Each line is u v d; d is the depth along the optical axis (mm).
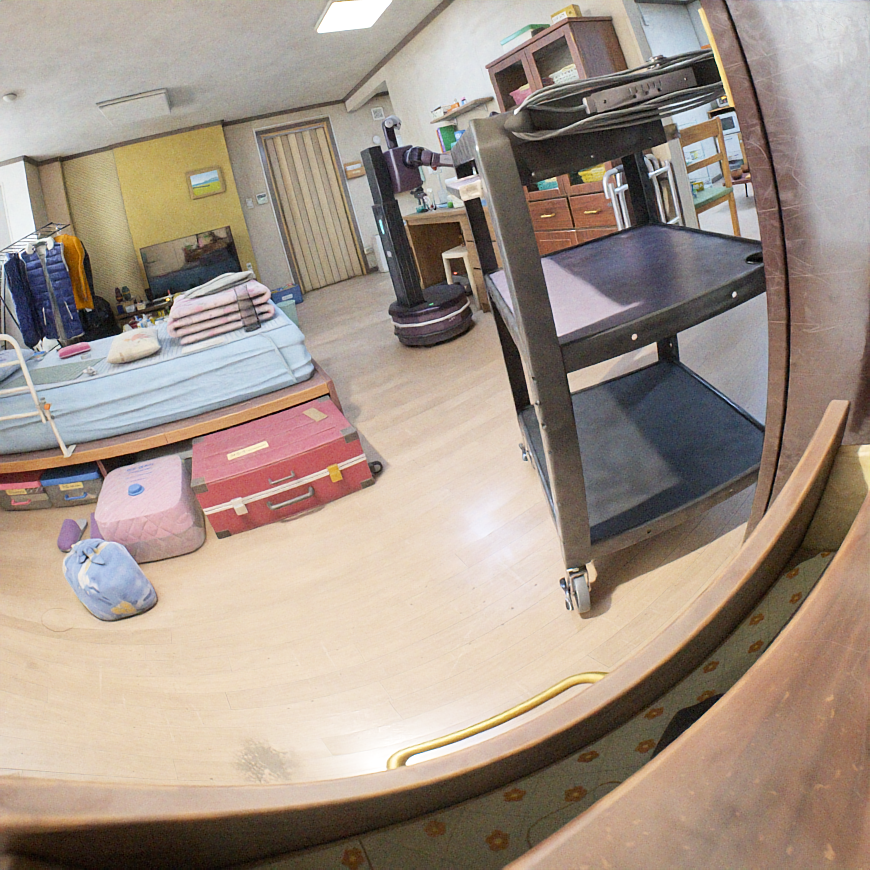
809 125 205
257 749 215
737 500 669
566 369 641
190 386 1632
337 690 474
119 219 4603
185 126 4919
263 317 1966
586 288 890
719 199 2198
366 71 4873
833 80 182
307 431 1412
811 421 200
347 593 826
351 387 2264
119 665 431
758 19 223
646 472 774
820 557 84
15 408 1318
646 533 608
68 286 3328
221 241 4733
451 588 782
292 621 729
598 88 648
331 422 1448
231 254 4753
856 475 96
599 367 1689
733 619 79
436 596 764
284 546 1061
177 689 402
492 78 2570
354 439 1341
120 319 4103
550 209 2370
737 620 83
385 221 2681
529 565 788
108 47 2459
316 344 3207
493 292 1076
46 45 2114
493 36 3001
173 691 389
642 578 596
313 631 689
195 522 1114
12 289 2984
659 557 636
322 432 1384
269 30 3058
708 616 70
